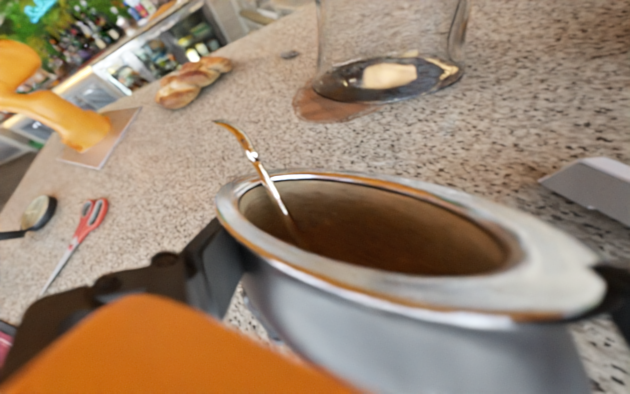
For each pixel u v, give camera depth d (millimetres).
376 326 52
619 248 112
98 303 60
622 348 97
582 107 152
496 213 63
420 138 192
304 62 350
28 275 371
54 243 392
